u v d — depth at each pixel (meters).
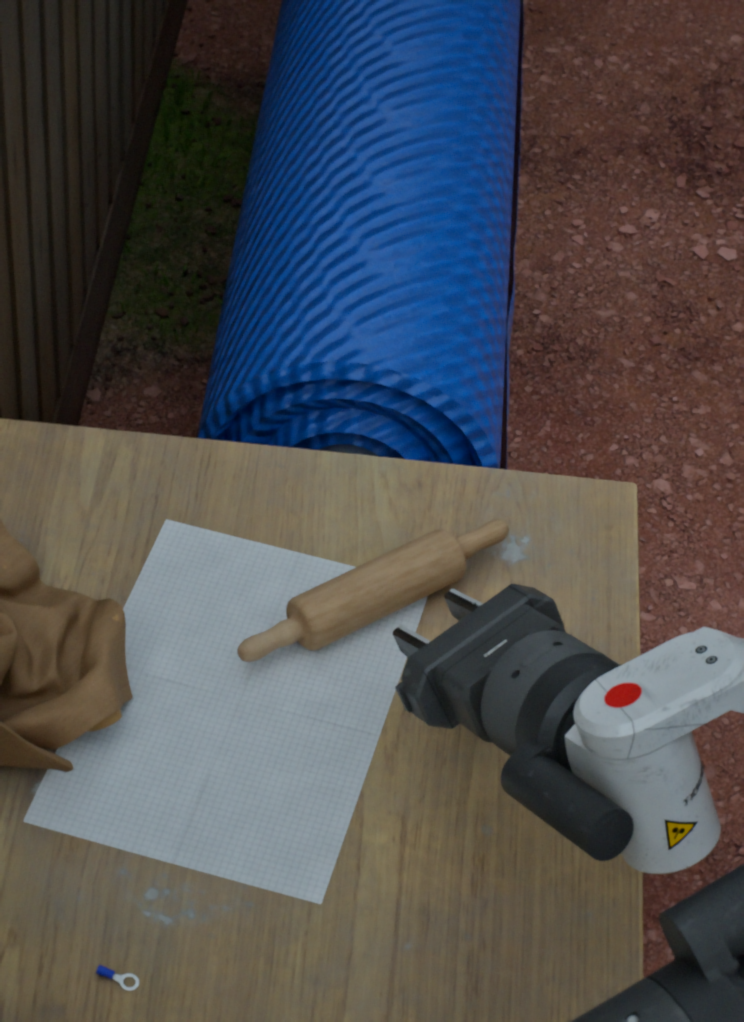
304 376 2.041
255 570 1.563
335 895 1.370
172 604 1.534
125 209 3.122
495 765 1.454
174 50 3.513
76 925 1.339
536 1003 1.323
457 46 2.459
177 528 1.587
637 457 2.919
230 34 3.575
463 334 2.133
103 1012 1.296
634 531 1.620
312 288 2.118
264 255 2.207
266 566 1.567
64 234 2.610
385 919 1.360
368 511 1.614
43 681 1.453
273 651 1.510
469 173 2.314
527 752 1.284
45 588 1.534
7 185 2.182
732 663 1.225
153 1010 1.300
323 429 2.089
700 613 2.725
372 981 1.326
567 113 3.483
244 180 3.292
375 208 2.201
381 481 1.638
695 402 3.008
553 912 1.372
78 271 2.747
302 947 1.340
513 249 2.479
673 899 2.412
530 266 3.196
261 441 2.125
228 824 1.403
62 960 1.320
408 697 1.396
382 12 2.467
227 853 1.386
